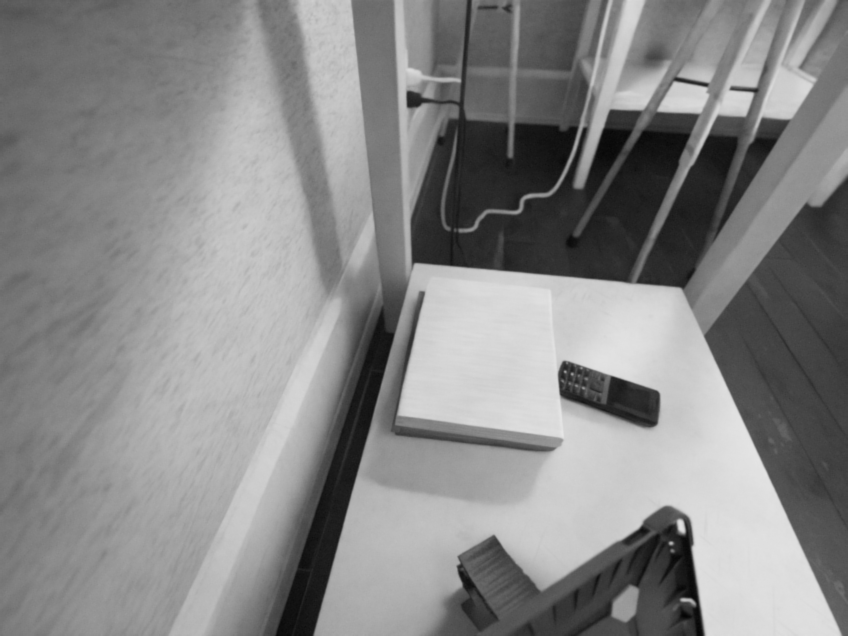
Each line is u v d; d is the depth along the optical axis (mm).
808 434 667
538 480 455
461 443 485
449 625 361
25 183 189
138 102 245
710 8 607
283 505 487
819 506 585
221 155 328
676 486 452
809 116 465
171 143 274
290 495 506
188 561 341
